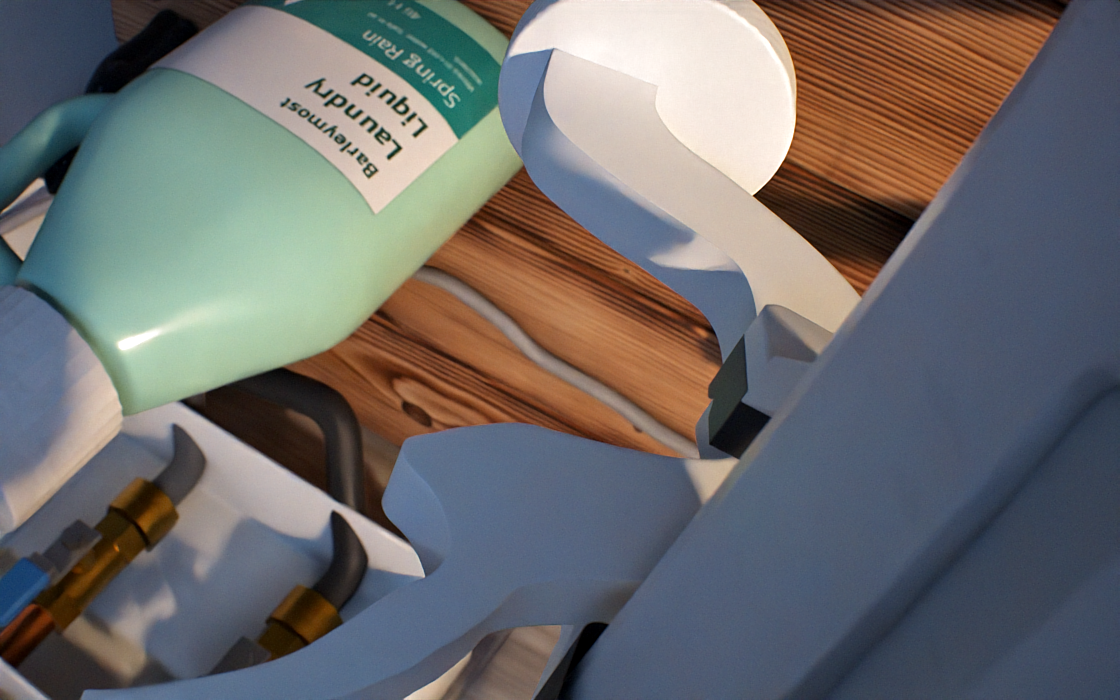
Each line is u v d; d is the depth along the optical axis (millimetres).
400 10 472
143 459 702
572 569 153
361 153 428
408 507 161
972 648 75
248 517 681
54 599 590
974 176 99
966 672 74
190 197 405
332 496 615
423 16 473
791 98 215
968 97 390
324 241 412
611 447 167
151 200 404
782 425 115
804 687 89
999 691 52
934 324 95
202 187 407
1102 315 73
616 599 159
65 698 599
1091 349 73
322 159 421
